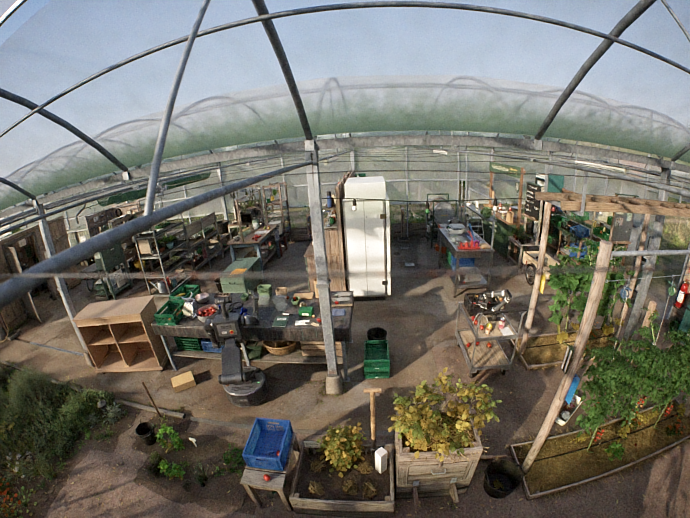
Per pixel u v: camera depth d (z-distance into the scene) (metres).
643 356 1.643
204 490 2.149
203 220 7.208
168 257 8.663
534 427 2.584
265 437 2.321
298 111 2.090
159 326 3.484
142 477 2.156
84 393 2.880
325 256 2.837
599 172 1.520
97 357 3.552
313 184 2.580
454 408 2.092
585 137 2.196
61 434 2.279
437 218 7.538
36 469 1.821
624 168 2.989
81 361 3.795
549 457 2.150
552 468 2.042
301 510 1.992
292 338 3.379
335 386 3.356
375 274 0.224
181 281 6.380
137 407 3.020
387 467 2.264
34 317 4.940
